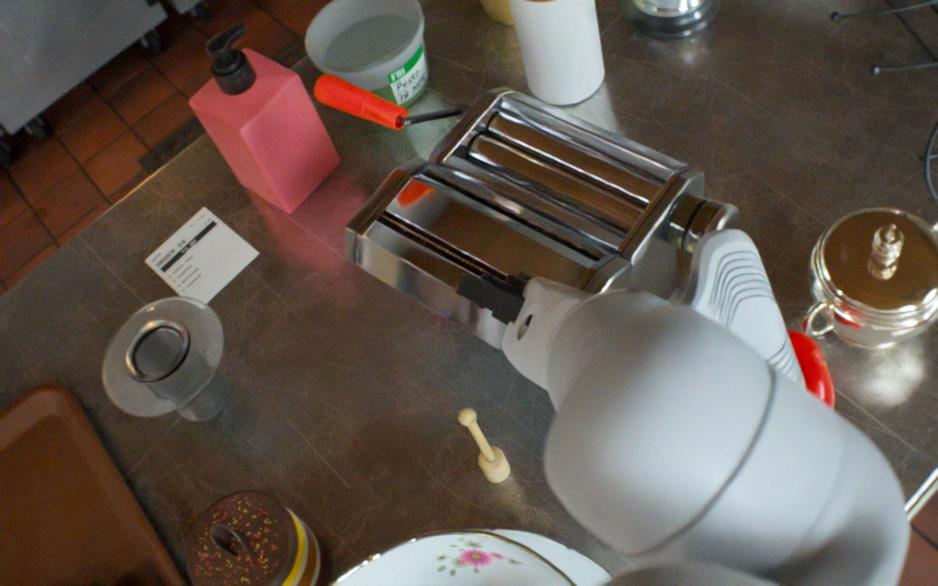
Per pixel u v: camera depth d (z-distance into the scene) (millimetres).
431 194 711
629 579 204
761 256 788
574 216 695
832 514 241
